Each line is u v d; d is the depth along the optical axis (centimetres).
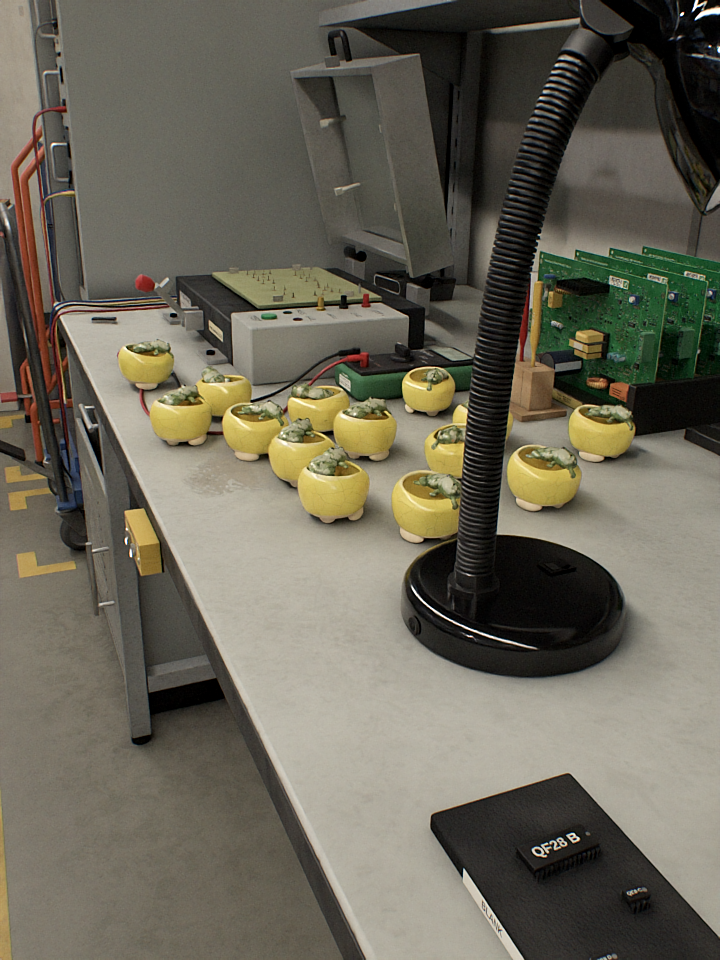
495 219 164.7
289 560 68.0
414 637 58.5
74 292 208.2
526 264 50.2
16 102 461.0
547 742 49.1
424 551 64.2
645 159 126.3
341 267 172.0
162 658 188.4
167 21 145.0
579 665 55.0
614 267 105.3
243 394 95.8
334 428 86.6
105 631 222.4
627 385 98.1
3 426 358.8
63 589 241.0
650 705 52.3
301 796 44.9
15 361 378.7
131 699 178.7
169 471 83.9
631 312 95.9
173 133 151.6
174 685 181.6
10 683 202.0
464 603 57.0
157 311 146.9
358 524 74.1
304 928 143.6
